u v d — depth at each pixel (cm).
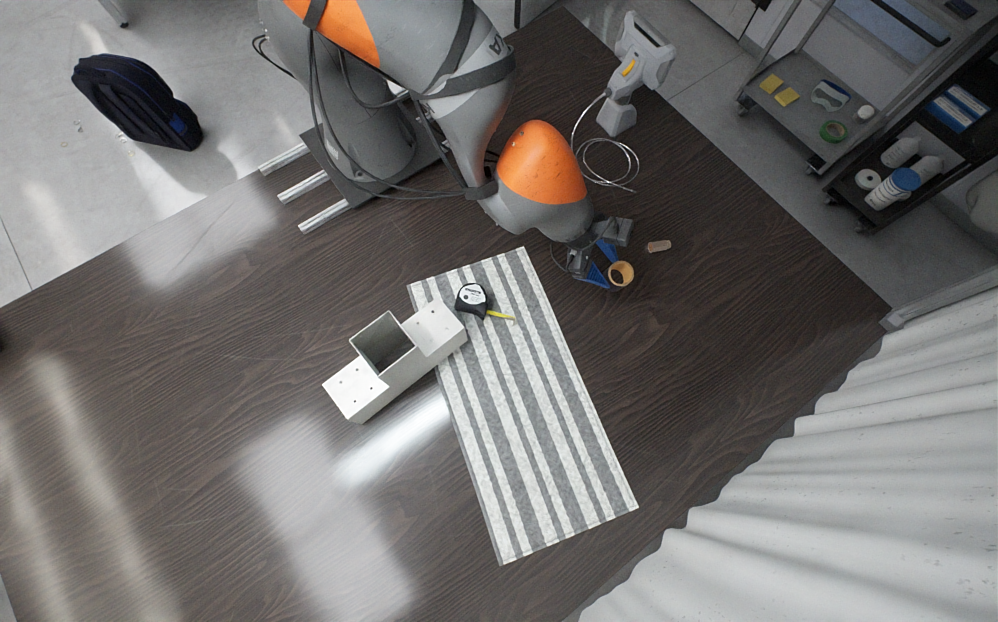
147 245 110.0
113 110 198.1
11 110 227.0
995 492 42.9
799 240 112.1
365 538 89.2
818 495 64.8
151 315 104.1
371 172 111.0
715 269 109.2
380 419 96.8
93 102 191.0
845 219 210.6
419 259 109.4
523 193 65.9
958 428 55.9
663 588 72.3
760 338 103.6
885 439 65.9
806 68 217.0
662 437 96.1
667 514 91.1
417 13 49.9
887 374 88.0
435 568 87.6
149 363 100.4
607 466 93.7
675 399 98.8
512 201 67.5
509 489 92.0
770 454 92.4
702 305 106.1
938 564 39.8
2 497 91.1
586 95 126.6
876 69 202.0
